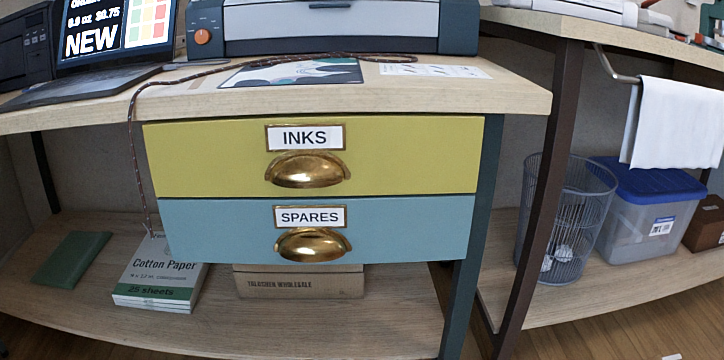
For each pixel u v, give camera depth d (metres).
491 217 1.293
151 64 0.613
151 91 0.447
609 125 1.309
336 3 0.639
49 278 0.836
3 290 0.738
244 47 0.666
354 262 0.535
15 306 0.701
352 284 0.910
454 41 0.682
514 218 1.286
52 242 1.009
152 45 0.622
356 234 0.516
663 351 0.908
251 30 0.644
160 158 0.450
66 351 0.837
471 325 1.120
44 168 1.100
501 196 1.388
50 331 0.886
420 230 0.522
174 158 0.452
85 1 0.593
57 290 0.811
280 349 0.769
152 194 1.273
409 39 0.687
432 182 0.495
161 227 1.170
